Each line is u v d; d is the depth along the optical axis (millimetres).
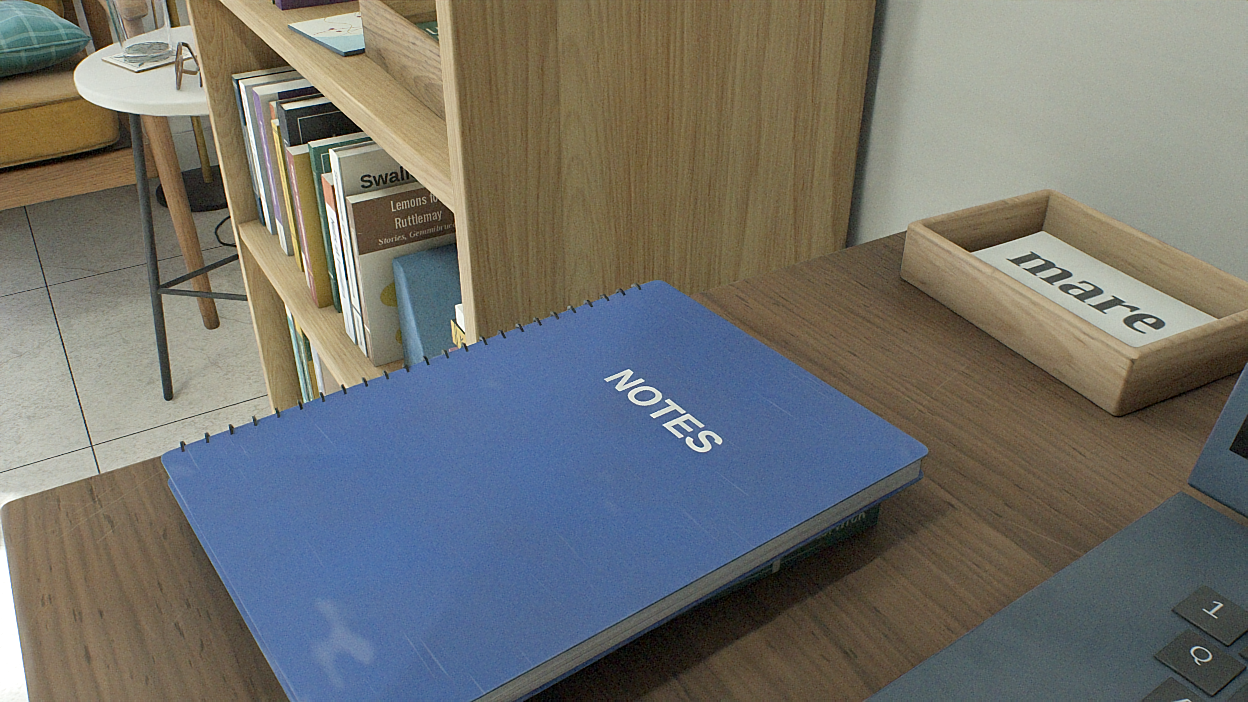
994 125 646
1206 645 296
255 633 296
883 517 370
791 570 348
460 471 342
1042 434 412
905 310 493
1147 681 287
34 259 2167
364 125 738
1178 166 549
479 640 281
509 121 586
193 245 1851
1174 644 297
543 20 568
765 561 321
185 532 363
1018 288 452
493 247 618
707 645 321
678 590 298
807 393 380
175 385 1776
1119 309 470
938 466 395
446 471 342
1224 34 509
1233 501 343
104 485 384
